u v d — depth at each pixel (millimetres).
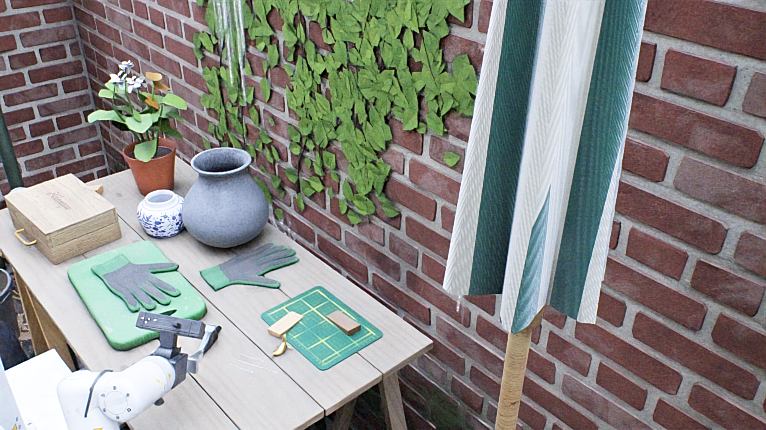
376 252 1715
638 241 1121
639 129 1048
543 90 768
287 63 1728
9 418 1303
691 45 948
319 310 1587
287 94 1765
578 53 764
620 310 1198
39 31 2720
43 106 2846
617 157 818
